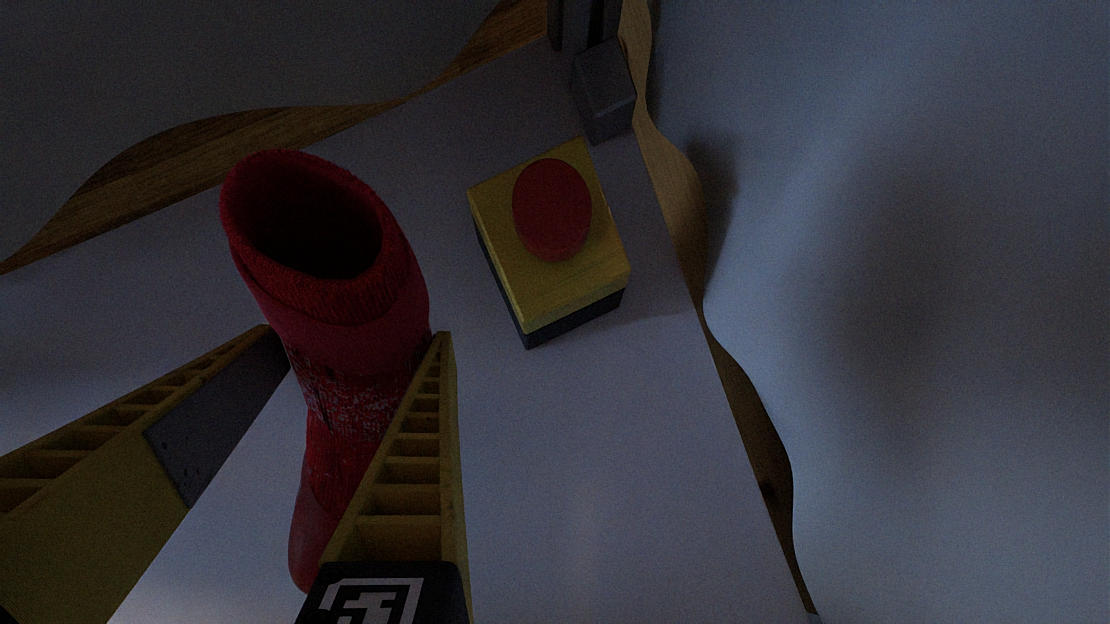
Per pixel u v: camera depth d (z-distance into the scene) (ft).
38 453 0.363
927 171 0.639
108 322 1.154
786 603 1.391
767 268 0.959
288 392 1.203
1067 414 0.653
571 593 1.335
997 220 0.611
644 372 1.262
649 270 1.227
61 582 0.332
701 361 1.269
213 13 0.915
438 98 1.139
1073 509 0.662
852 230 0.771
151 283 1.149
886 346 0.849
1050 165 0.543
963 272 0.676
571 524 1.306
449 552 0.297
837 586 1.230
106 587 0.362
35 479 0.339
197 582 1.253
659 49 1.048
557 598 1.334
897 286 0.771
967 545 0.824
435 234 1.177
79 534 0.344
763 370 1.209
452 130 1.149
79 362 1.161
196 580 1.253
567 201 0.957
